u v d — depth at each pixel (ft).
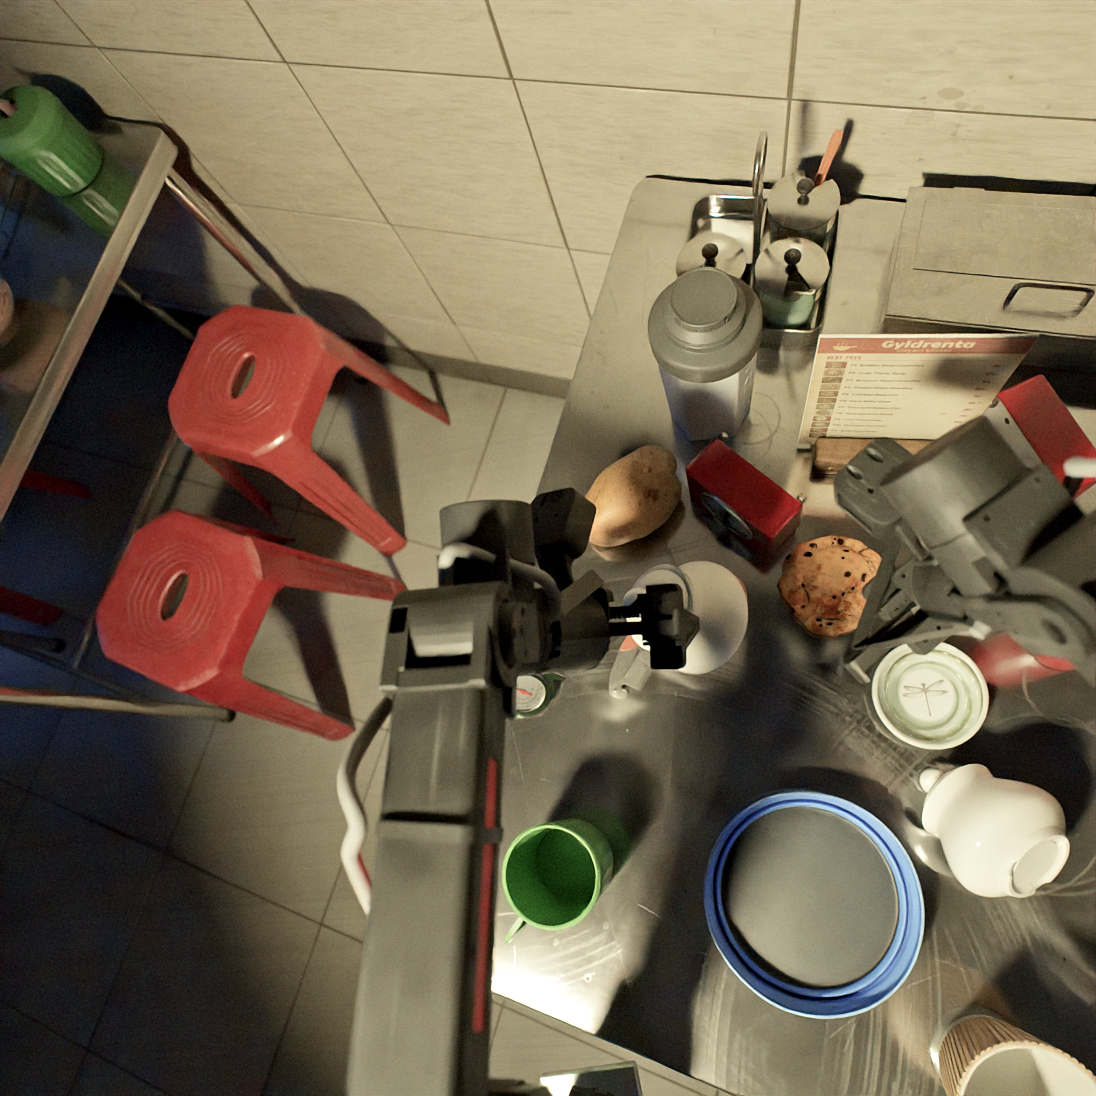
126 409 6.443
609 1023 2.237
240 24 2.932
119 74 3.476
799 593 2.369
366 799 5.110
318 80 3.097
